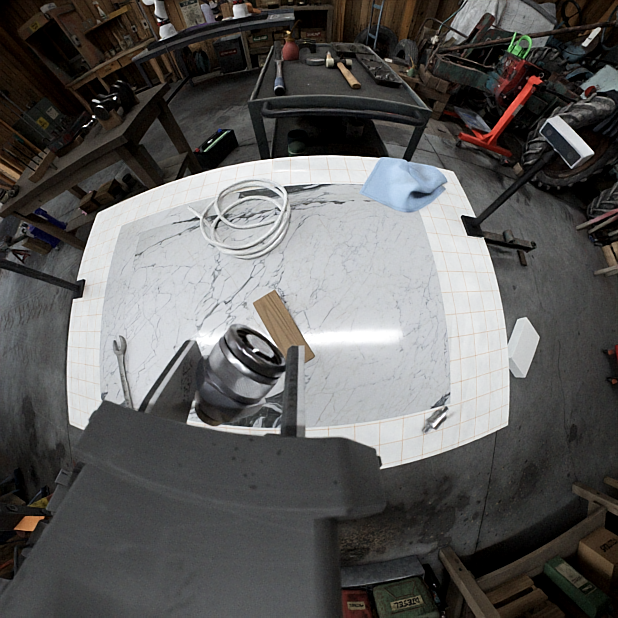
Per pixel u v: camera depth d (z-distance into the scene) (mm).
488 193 1307
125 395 348
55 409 971
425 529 784
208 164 1331
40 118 1188
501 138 1575
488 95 1127
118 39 1126
